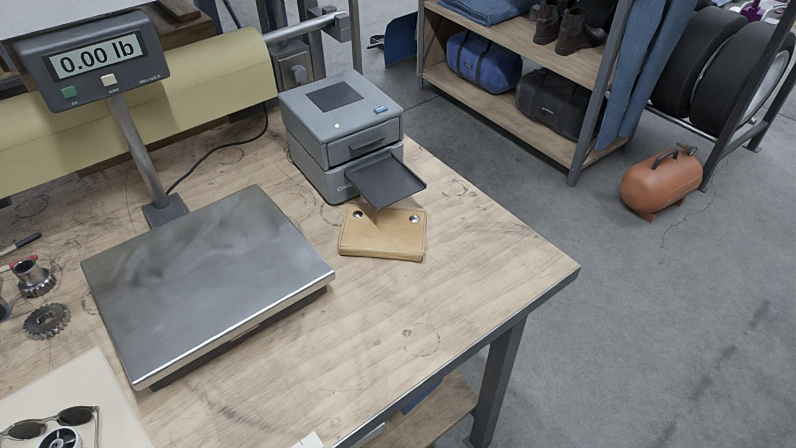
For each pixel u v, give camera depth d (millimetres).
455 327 922
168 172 1243
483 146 2790
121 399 833
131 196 1183
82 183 1217
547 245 1059
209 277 910
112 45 835
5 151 903
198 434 791
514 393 1785
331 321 934
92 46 819
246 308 862
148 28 856
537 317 2006
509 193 2518
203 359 854
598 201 2470
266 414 812
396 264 1028
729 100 2241
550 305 2045
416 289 983
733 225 2345
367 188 1068
